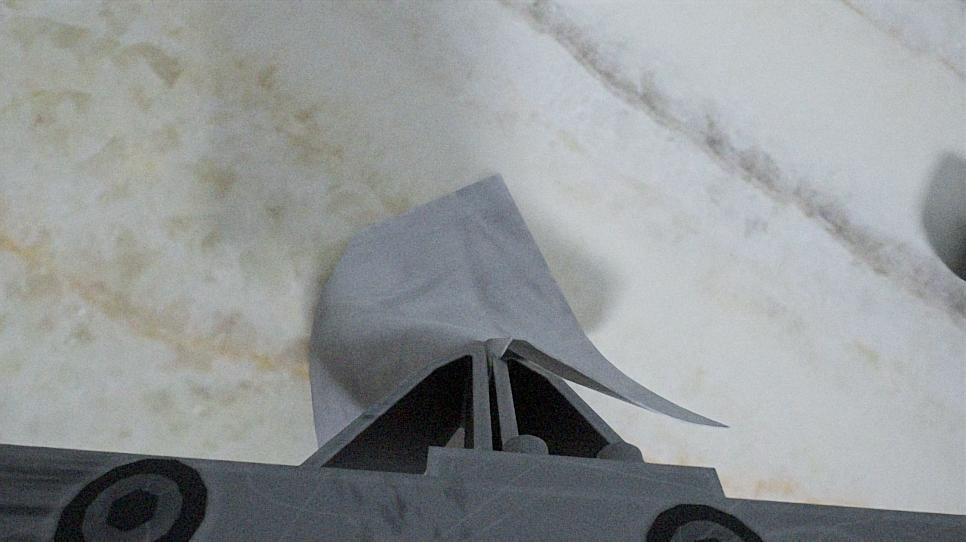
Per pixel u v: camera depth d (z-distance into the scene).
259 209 0.215
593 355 0.196
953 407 0.203
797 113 0.231
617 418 0.199
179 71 0.228
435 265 0.210
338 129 0.224
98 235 0.210
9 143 0.218
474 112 0.227
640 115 0.229
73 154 0.218
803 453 0.198
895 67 0.237
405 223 0.213
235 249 0.210
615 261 0.213
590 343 0.201
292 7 0.237
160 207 0.214
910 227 0.220
